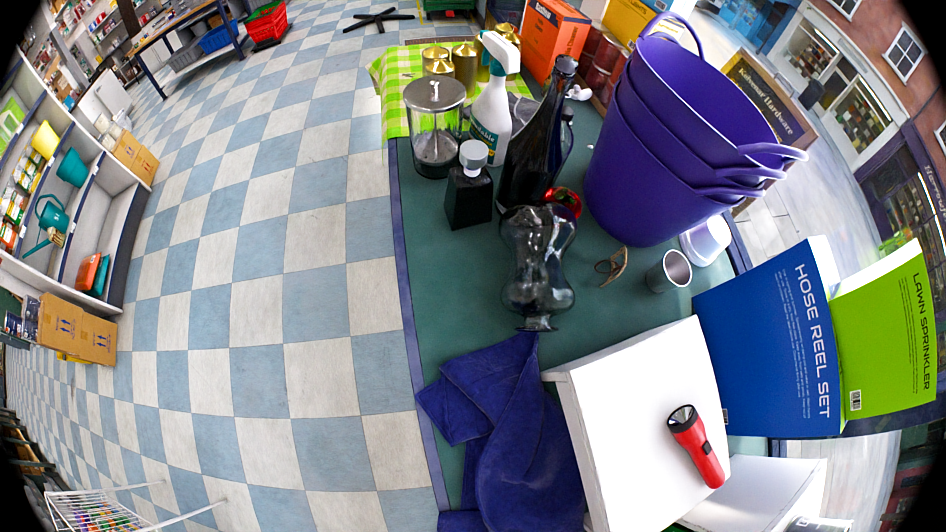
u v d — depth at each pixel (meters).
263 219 1.175
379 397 0.950
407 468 0.860
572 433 0.342
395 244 0.521
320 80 1.590
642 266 0.543
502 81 0.434
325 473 0.815
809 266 0.237
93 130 1.074
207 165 1.288
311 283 1.084
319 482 0.797
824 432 0.157
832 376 0.173
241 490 0.715
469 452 0.397
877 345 0.100
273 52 1.799
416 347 0.457
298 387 0.929
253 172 1.275
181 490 0.620
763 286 0.334
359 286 1.097
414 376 0.440
